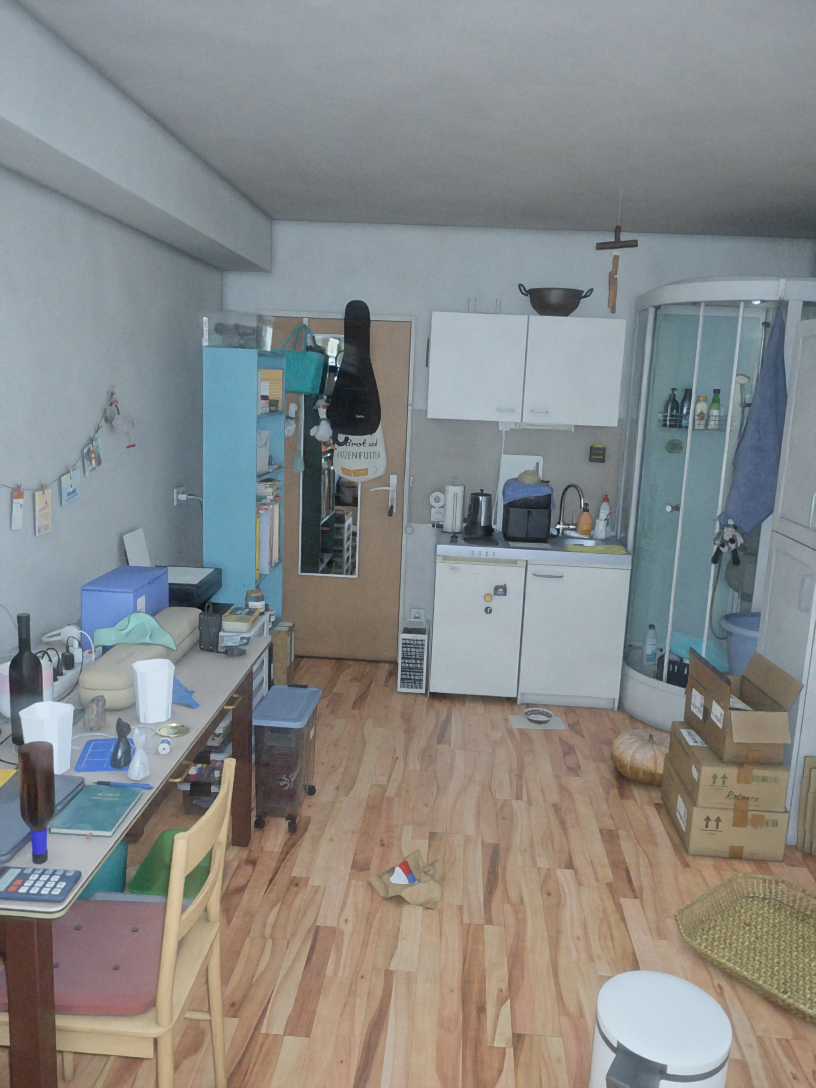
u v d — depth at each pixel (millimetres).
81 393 3120
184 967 1756
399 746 3953
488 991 2376
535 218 4355
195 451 4483
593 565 4365
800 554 3198
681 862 3077
